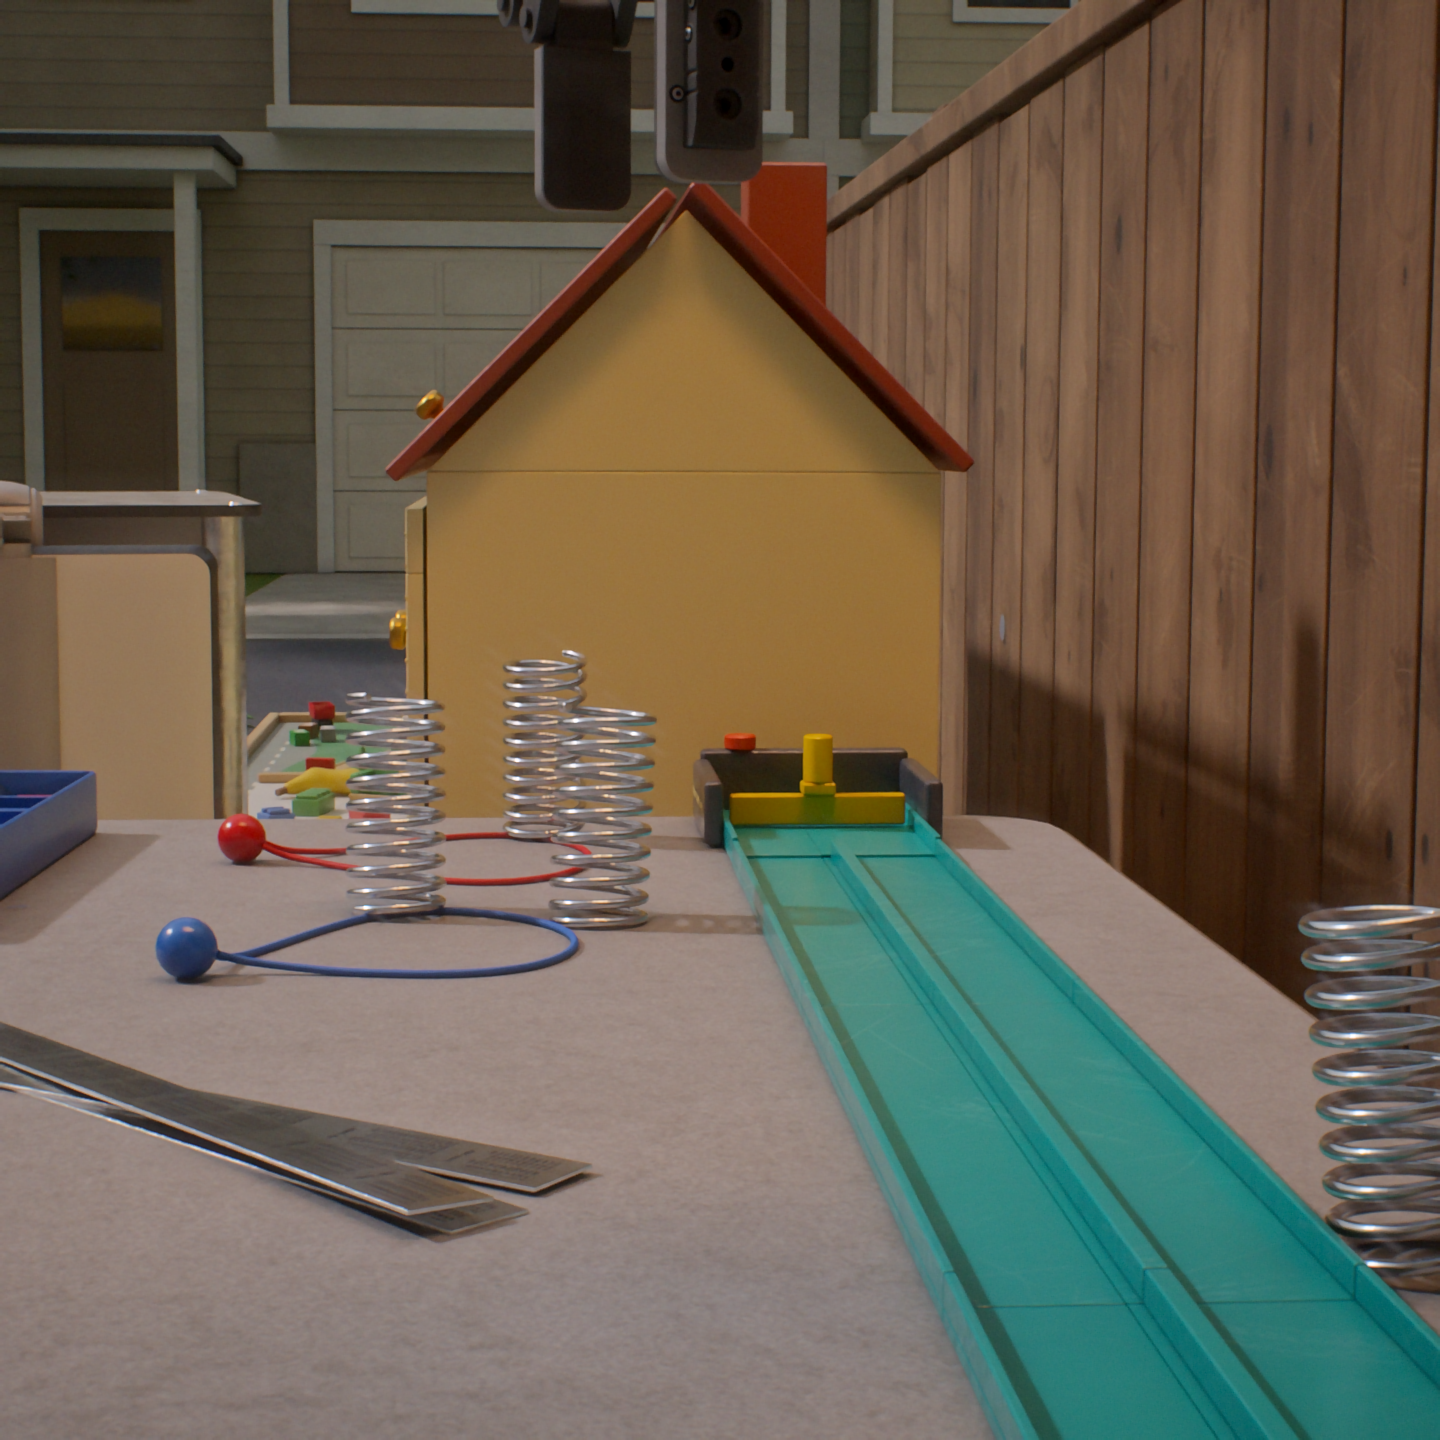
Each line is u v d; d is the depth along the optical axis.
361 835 1.250
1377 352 1.332
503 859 1.182
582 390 1.358
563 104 0.616
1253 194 1.559
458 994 0.898
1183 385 1.728
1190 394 1.710
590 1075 0.786
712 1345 0.554
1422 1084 1.268
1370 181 1.342
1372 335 1.340
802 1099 0.758
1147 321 1.829
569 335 1.354
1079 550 2.058
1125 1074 0.773
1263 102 1.540
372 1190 0.642
